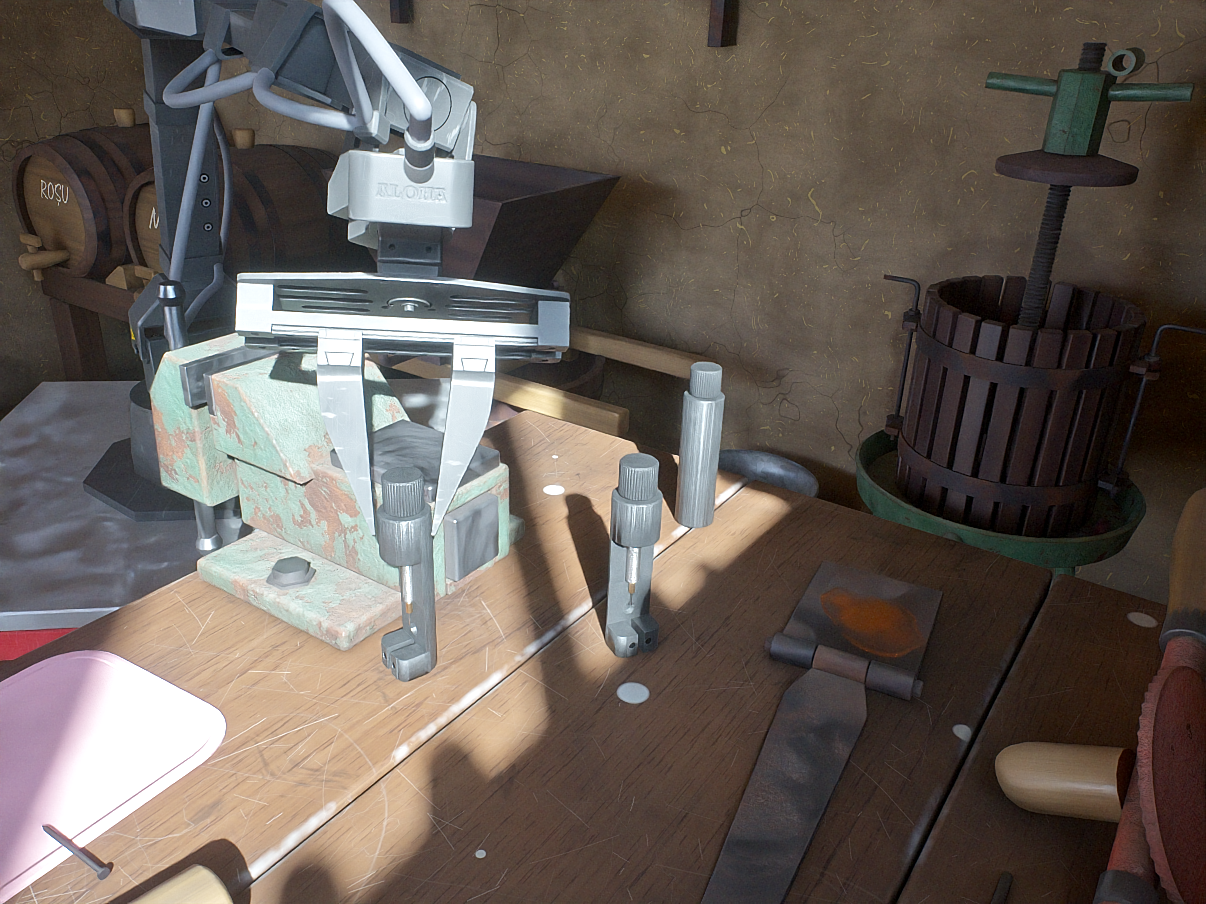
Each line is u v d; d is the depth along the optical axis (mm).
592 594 562
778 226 2026
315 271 2441
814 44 1869
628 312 2303
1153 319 1708
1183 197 1627
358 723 459
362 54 490
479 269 1818
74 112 2794
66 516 857
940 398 1474
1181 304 1677
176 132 778
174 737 445
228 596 548
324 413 442
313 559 559
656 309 2257
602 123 2177
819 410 2111
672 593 566
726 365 2203
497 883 381
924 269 1891
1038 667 517
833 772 434
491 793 422
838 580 576
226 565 551
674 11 2000
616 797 423
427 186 375
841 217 1947
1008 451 1494
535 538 617
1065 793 401
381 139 458
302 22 490
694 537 625
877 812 421
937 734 467
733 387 2211
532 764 438
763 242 2056
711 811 417
